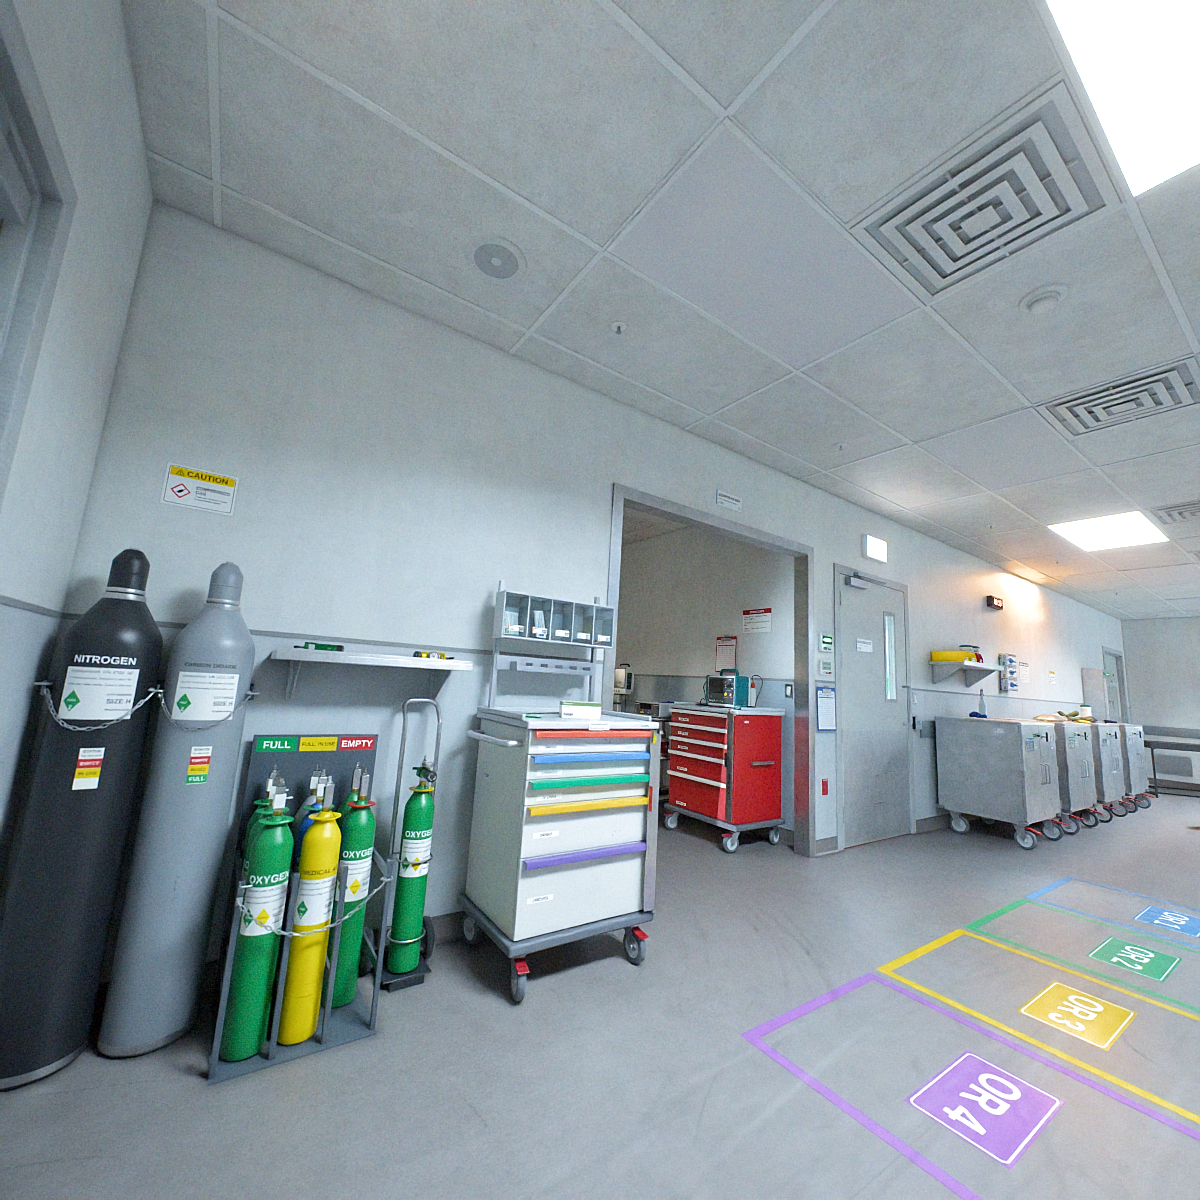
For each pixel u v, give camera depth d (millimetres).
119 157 1500
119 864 1555
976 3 1241
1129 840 4718
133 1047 1473
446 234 1982
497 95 1498
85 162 1283
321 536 2110
